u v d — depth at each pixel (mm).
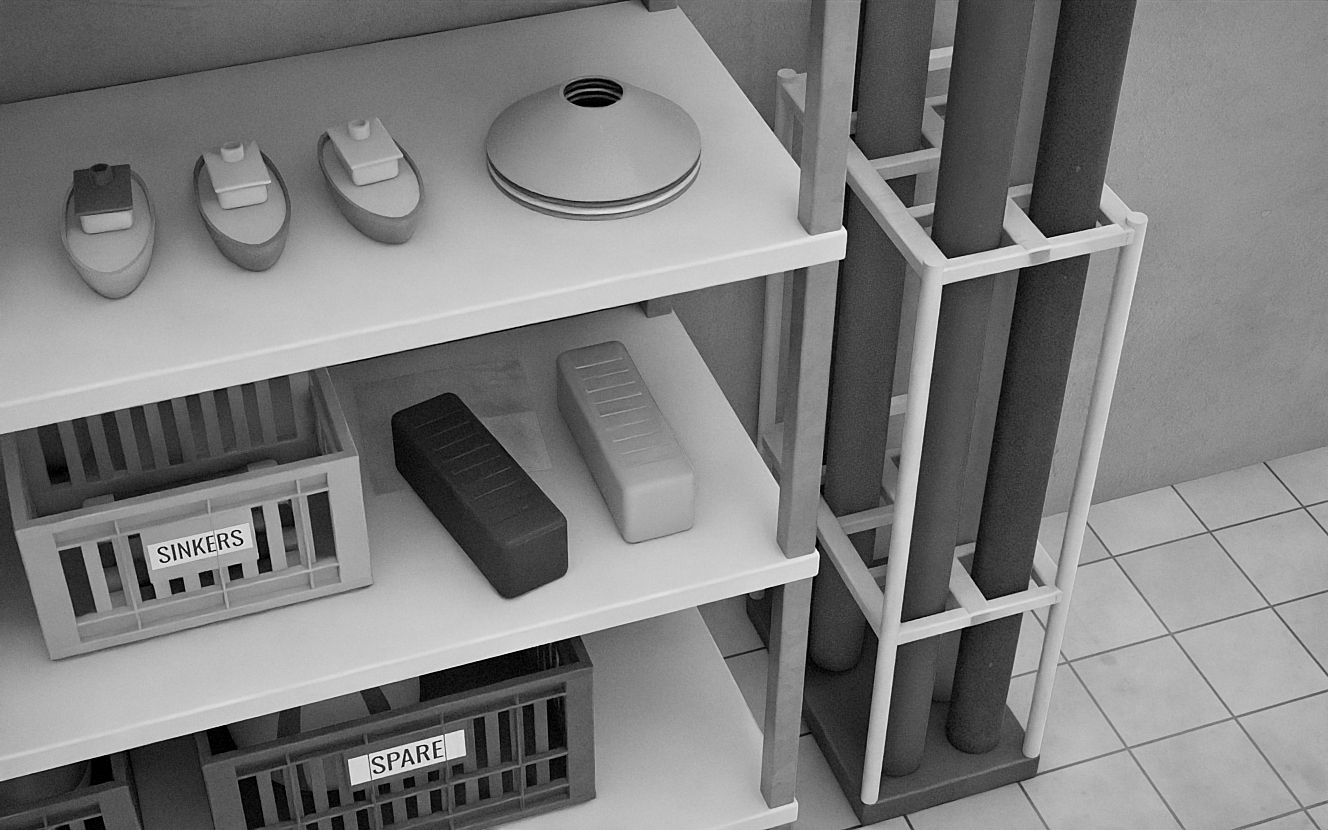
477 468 1893
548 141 1684
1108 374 1963
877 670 2147
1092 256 2434
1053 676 2253
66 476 1993
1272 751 2403
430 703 1977
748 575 1898
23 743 1728
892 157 1942
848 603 2361
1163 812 2331
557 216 1680
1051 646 2218
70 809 1901
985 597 2177
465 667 2293
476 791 2091
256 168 1629
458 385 2104
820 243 1666
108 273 1554
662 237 1660
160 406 2078
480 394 2094
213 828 2130
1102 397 1982
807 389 1774
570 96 1726
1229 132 2382
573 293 1609
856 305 2078
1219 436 2739
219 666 1798
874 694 2172
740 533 1936
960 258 1813
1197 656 2522
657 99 1742
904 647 2173
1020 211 1870
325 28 1888
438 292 1599
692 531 1938
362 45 1901
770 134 1784
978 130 1739
